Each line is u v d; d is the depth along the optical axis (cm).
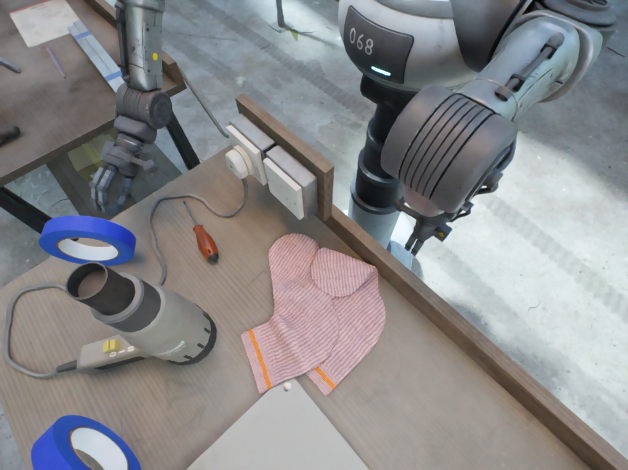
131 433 43.7
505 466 41.3
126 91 48.8
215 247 54.8
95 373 47.3
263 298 52.4
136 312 31.3
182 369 47.4
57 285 53.3
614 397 114.0
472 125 23.4
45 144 66.7
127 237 50.3
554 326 126.0
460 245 143.5
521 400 43.8
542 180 159.9
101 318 30.4
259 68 205.4
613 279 134.8
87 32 82.2
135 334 33.7
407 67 42.1
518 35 31.2
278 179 46.2
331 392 45.7
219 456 41.6
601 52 207.7
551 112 182.4
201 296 52.7
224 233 58.3
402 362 47.4
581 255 140.2
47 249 48.8
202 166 65.8
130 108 48.9
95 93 74.1
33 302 52.6
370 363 47.4
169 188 63.3
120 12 42.7
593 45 30.8
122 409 45.1
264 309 51.5
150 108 48.7
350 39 44.5
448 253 141.7
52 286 53.5
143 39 44.8
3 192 75.7
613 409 112.3
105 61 76.4
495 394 45.2
